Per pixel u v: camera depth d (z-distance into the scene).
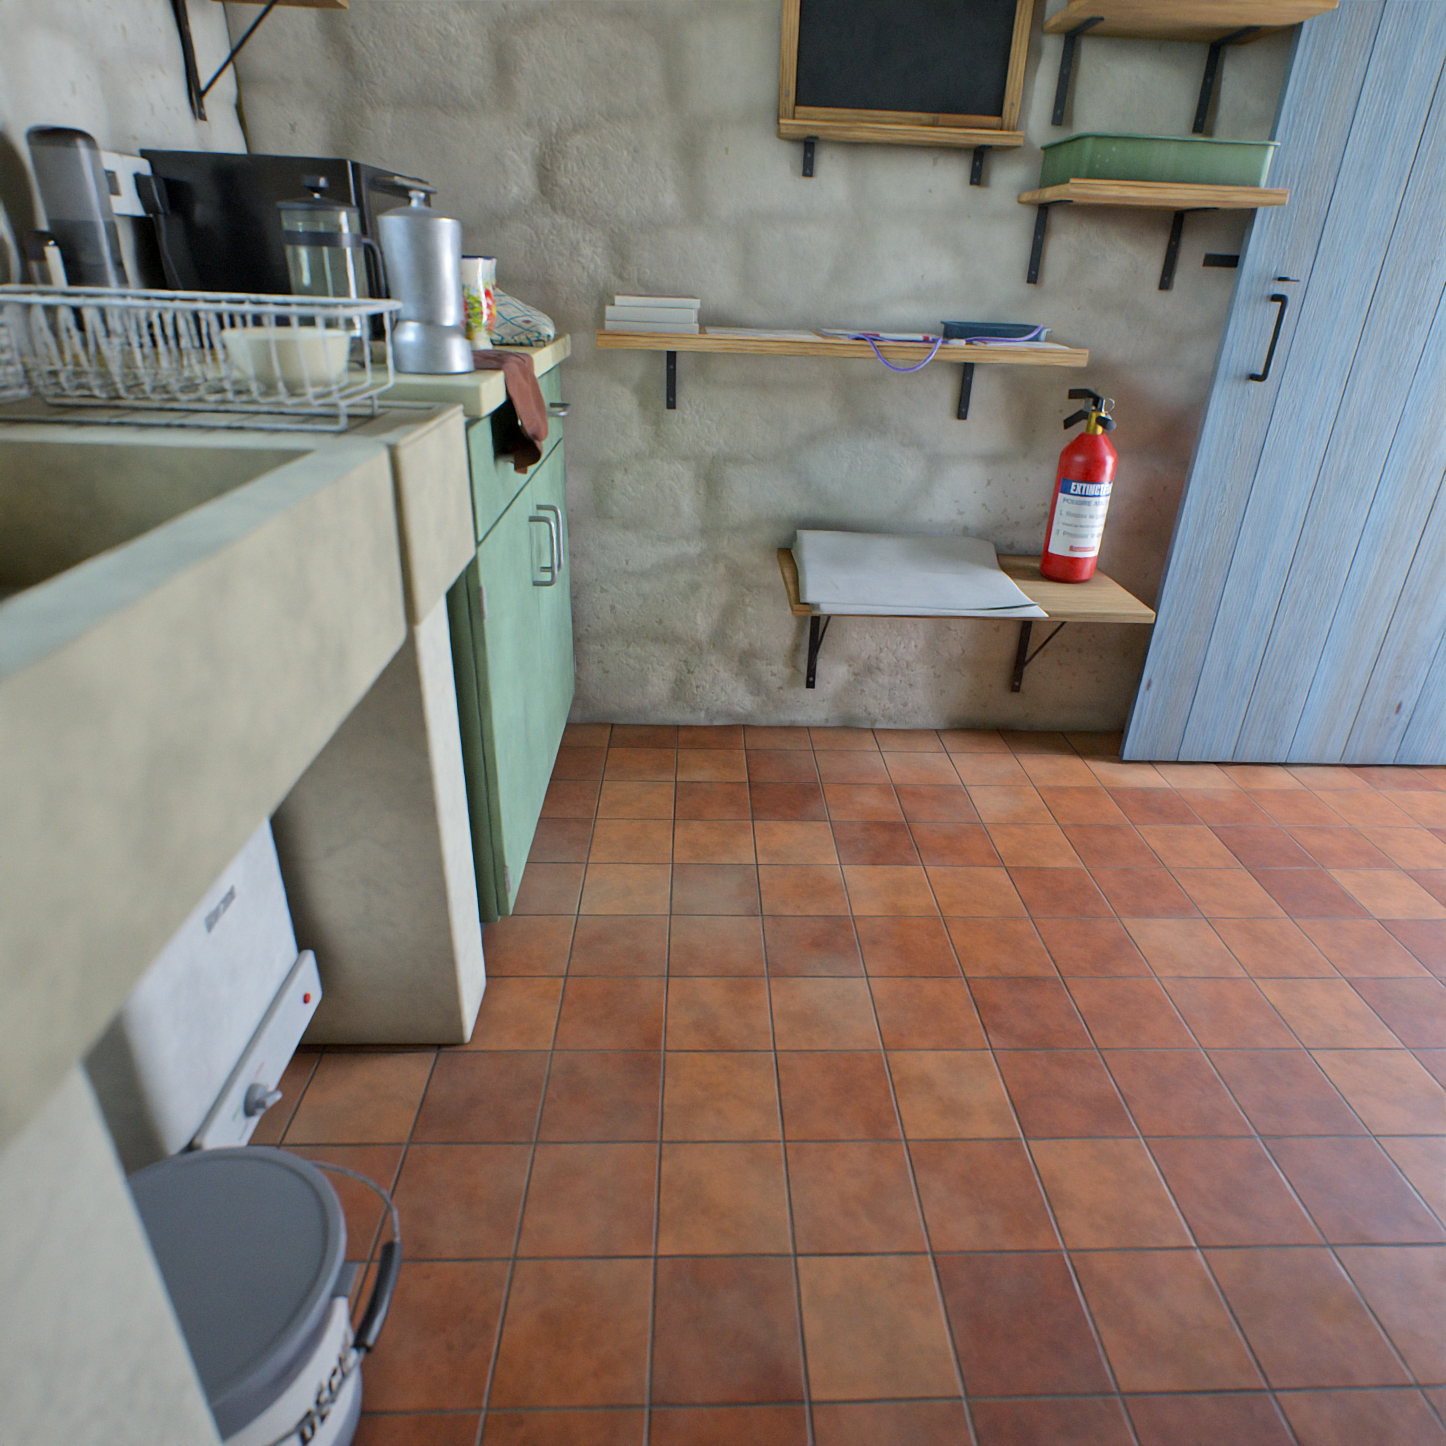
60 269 1.158
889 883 1.774
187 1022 0.958
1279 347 1.839
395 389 1.111
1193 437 2.085
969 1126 1.277
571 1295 1.047
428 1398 0.947
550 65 1.735
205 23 1.610
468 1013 1.359
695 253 1.877
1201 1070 1.384
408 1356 0.982
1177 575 2.039
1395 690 2.187
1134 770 2.226
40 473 0.823
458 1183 1.167
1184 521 1.986
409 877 1.234
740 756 2.209
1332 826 2.028
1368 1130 1.299
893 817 1.991
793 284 1.913
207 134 1.632
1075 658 2.311
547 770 1.815
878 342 1.656
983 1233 1.136
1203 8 1.538
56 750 0.408
